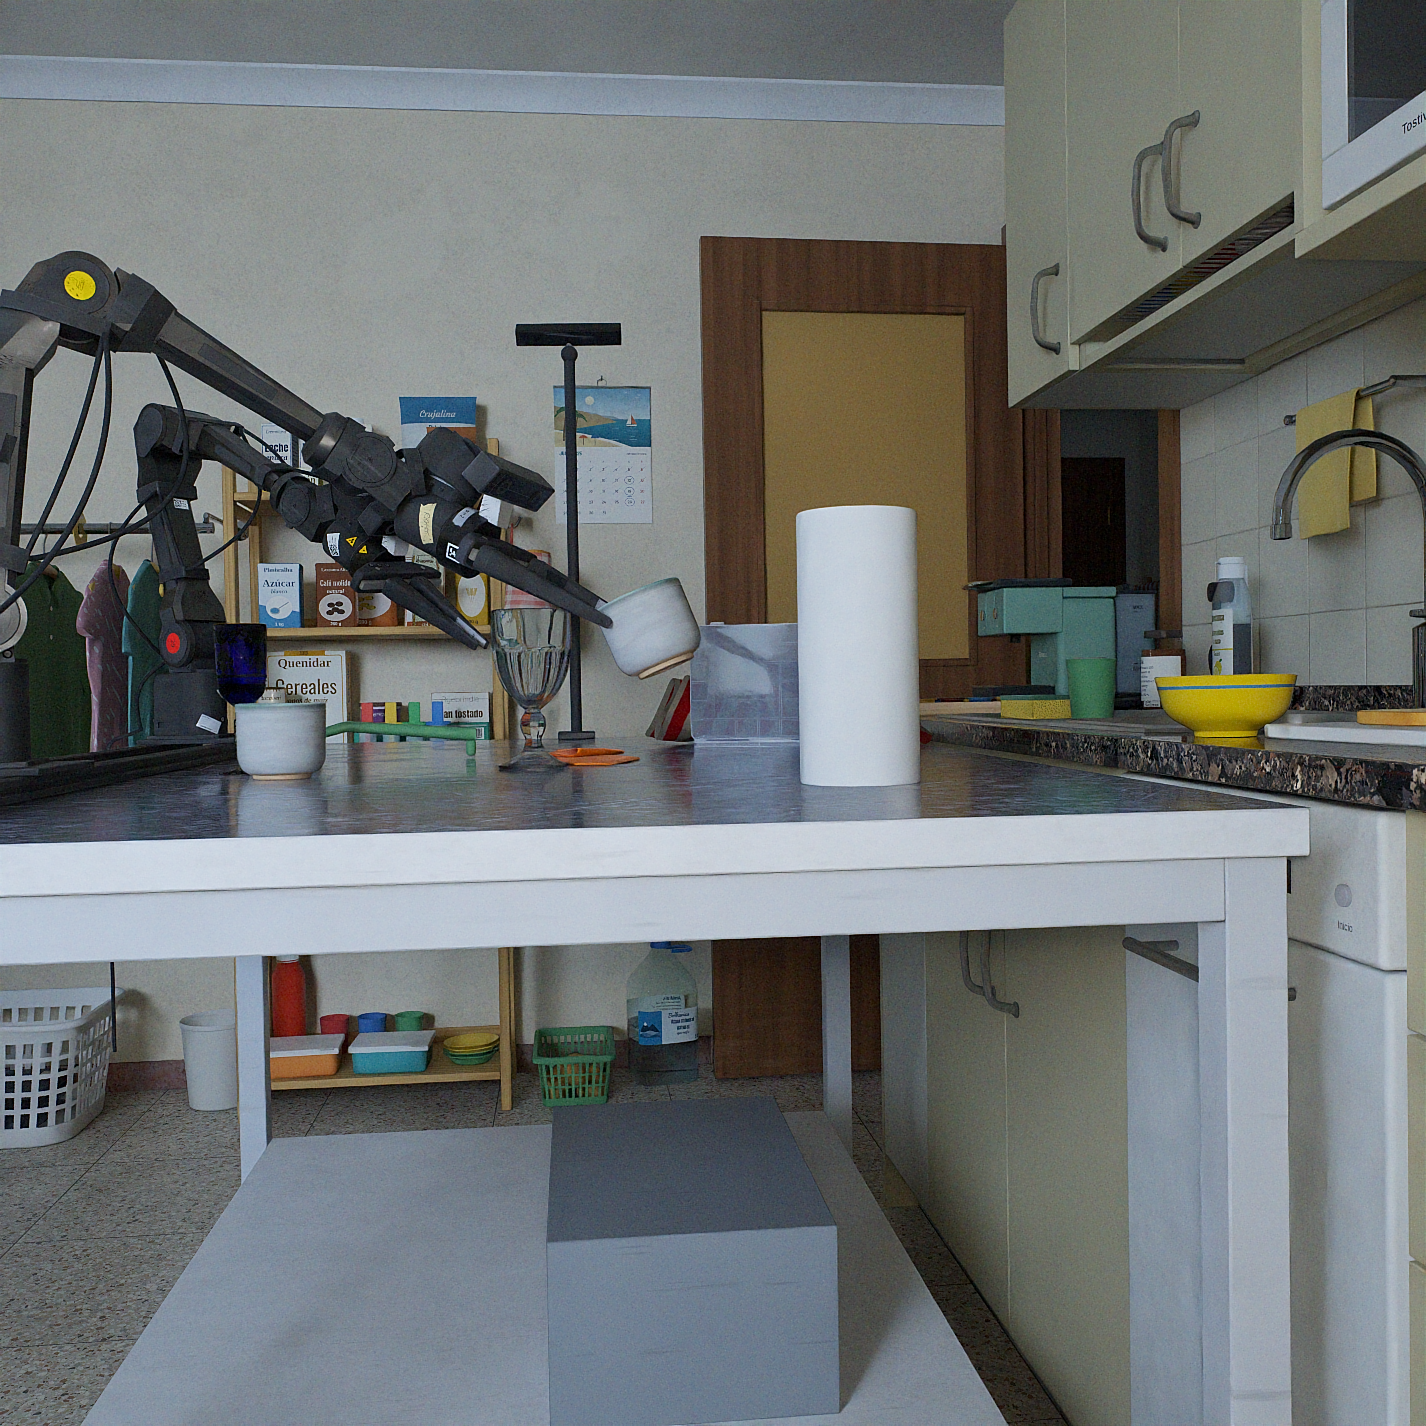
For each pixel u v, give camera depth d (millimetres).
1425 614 1526
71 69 3194
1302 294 1808
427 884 805
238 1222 1859
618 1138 1611
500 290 3352
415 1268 1701
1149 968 1300
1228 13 1637
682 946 3360
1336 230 1296
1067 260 2172
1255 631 2260
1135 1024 1335
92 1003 3194
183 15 2990
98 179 3246
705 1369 1330
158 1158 2804
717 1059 3274
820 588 1096
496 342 3354
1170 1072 1259
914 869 835
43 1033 2848
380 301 3322
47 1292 2182
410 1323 1553
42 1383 1892
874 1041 3330
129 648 2757
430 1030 3202
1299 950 1032
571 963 3401
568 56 3216
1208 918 855
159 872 779
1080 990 1502
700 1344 1329
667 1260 1324
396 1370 1446
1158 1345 1296
